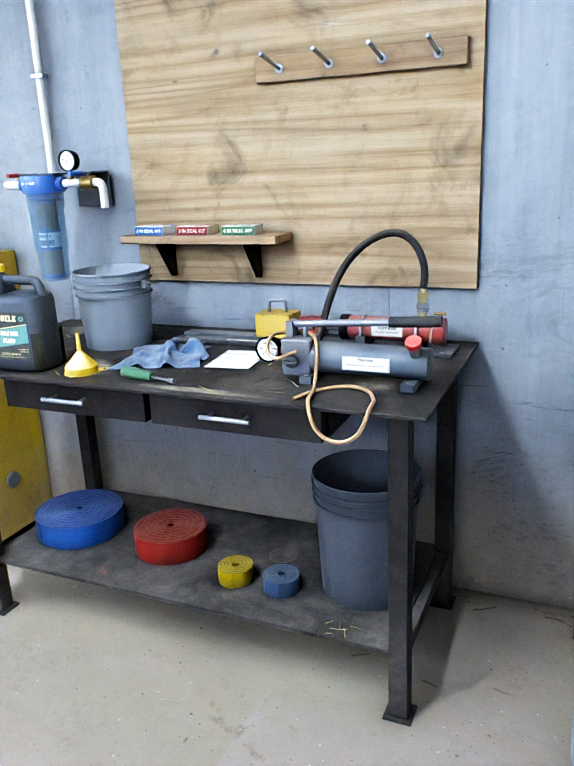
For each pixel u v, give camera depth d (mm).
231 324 2455
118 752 1803
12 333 1999
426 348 1709
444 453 2168
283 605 2031
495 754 1744
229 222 2325
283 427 1758
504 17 1860
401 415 1560
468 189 2002
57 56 2420
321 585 2117
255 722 1880
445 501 2213
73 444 2914
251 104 2180
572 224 1939
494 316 2094
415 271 2129
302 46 2069
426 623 2244
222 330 2425
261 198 2256
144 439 2757
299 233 2240
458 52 1892
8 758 1800
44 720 1919
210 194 2323
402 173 2061
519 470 2199
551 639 2143
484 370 2152
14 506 2843
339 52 2013
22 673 2103
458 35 1898
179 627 2281
